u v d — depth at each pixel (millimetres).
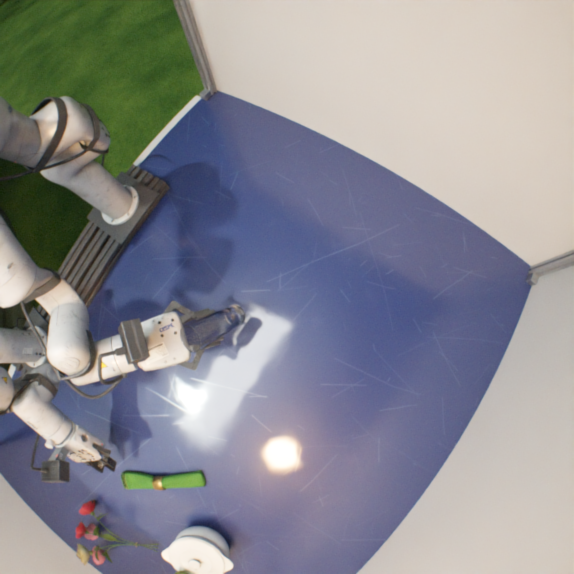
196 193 816
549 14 228
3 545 448
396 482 672
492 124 476
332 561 630
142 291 768
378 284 763
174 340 533
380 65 508
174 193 818
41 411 462
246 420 708
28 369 684
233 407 714
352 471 680
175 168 833
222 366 732
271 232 791
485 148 541
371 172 821
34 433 692
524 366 613
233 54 683
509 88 383
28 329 695
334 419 706
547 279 691
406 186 813
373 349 735
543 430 441
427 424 698
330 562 629
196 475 665
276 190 813
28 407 438
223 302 760
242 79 775
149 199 766
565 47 253
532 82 342
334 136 824
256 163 830
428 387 715
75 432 528
